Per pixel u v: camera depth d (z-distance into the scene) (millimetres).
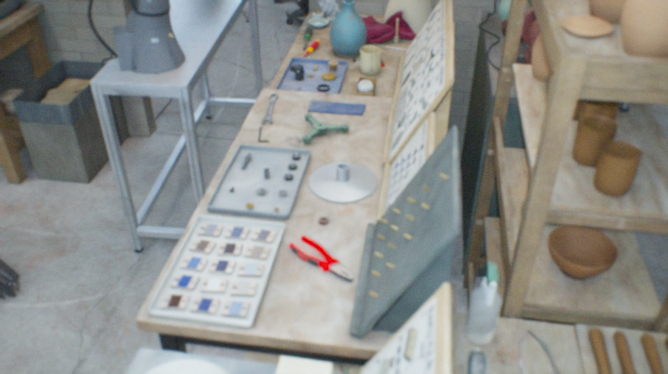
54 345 2428
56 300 2625
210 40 2687
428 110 1737
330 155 1931
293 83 2425
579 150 1540
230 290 1448
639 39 1257
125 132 3678
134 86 2351
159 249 2891
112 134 2492
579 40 1377
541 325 1548
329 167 1862
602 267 1596
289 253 1558
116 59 2523
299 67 2412
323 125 2024
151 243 2926
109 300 2625
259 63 3634
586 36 1383
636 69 1171
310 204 1725
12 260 2828
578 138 1536
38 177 3349
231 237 1596
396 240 1391
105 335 2470
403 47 2722
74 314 2560
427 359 1064
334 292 1447
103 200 3202
